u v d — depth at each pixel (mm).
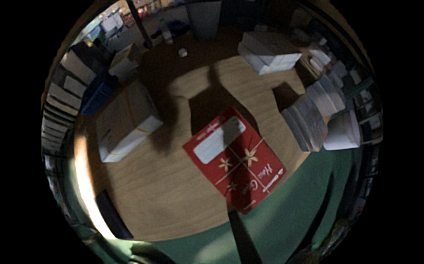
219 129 228
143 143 368
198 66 475
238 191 190
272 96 426
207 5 286
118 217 246
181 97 422
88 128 387
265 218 412
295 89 447
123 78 435
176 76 458
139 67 474
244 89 433
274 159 208
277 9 790
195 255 323
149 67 491
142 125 295
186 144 219
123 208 275
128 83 464
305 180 462
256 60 412
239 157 211
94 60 403
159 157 354
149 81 456
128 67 397
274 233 363
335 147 400
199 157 211
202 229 273
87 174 297
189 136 376
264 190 188
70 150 479
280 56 316
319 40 764
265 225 394
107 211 244
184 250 337
